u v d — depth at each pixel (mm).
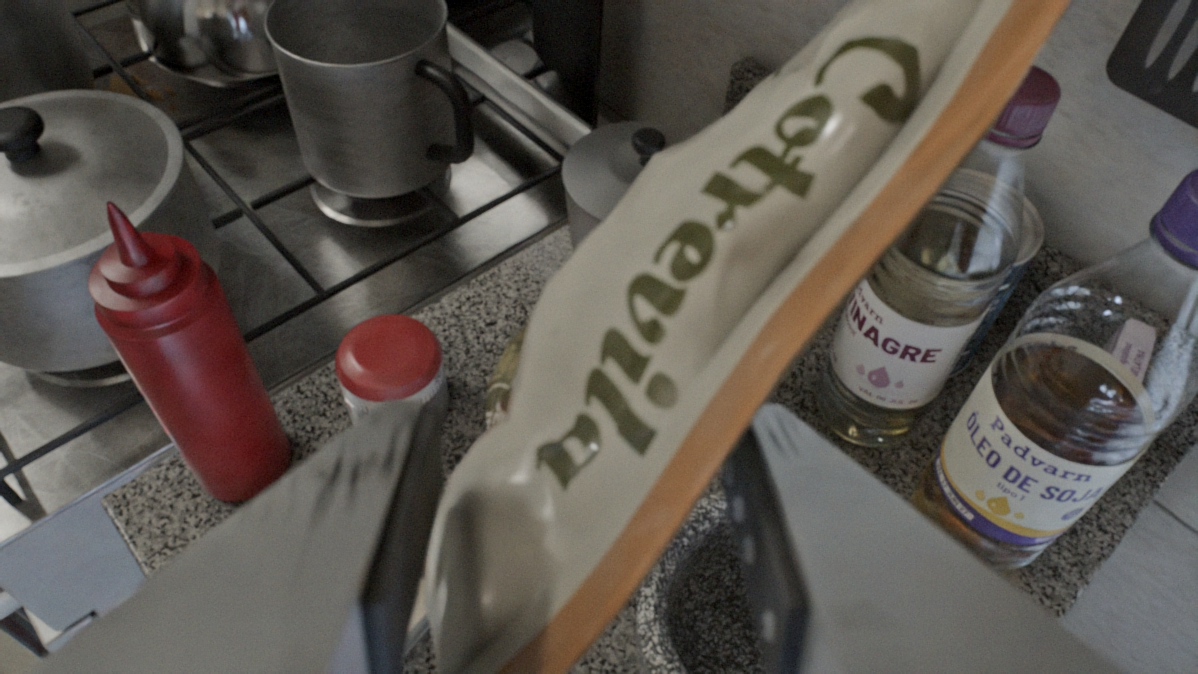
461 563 96
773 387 80
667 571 397
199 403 429
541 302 114
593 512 96
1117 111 505
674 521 80
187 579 70
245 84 842
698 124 790
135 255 376
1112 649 732
